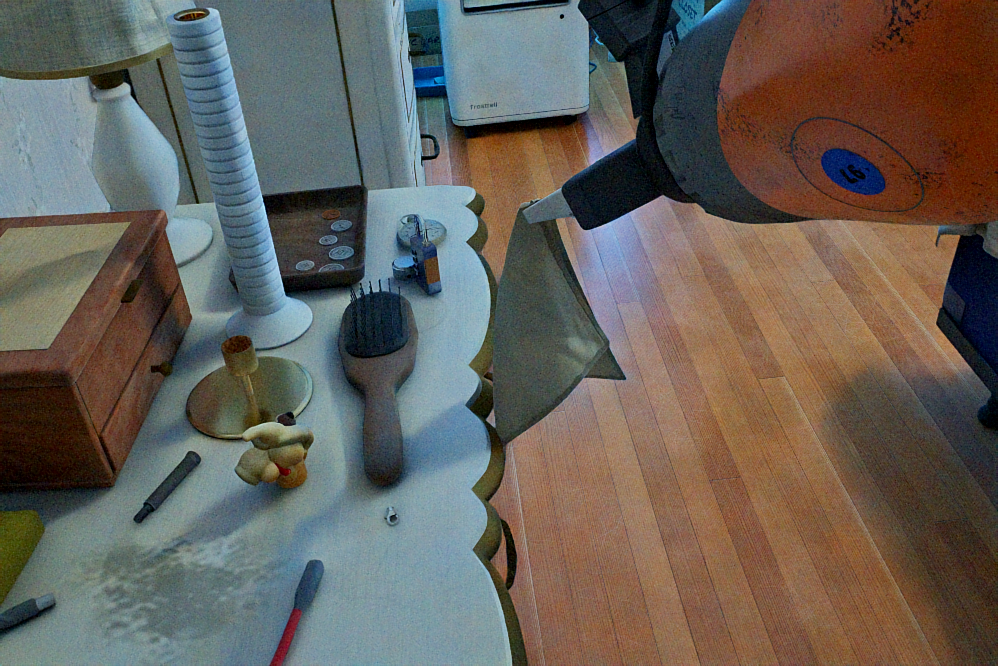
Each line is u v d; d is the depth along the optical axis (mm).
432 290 859
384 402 718
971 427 1794
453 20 2737
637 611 1508
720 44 370
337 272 867
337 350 805
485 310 839
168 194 915
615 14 456
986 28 263
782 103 330
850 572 1542
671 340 2073
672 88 408
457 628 570
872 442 1779
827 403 1875
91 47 764
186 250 938
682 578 1554
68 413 641
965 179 299
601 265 2337
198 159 1452
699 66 387
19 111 1067
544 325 692
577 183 488
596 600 1530
